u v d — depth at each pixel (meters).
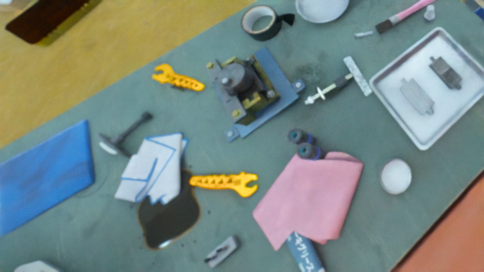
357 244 0.604
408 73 0.787
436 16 0.881
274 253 0.593
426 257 0.516
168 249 0.591
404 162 0.667
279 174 0.662
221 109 0.730
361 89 0.764
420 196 0.649
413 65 0.799
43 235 0.597
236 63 0.662
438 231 0.599
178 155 0.667
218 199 0.636
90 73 1.559
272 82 0.759
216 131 0.704
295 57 0.804
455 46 0.809
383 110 0.739
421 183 0.661
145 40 1.662
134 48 1.636
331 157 0.673
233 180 0.647
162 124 0.709
